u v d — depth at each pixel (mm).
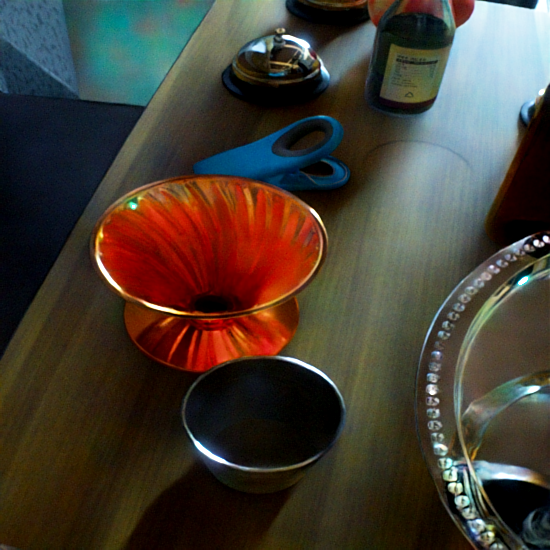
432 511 399
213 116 605
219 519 392
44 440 416
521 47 701
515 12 748
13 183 908
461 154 589
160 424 427
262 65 597
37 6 1217
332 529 391
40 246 844
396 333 476
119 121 991
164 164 566
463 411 350
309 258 410
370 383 451
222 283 473
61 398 435
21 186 905
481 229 537
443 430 330
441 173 574
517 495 323
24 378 442
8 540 376
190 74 642
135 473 407
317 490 405
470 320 370
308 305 487
